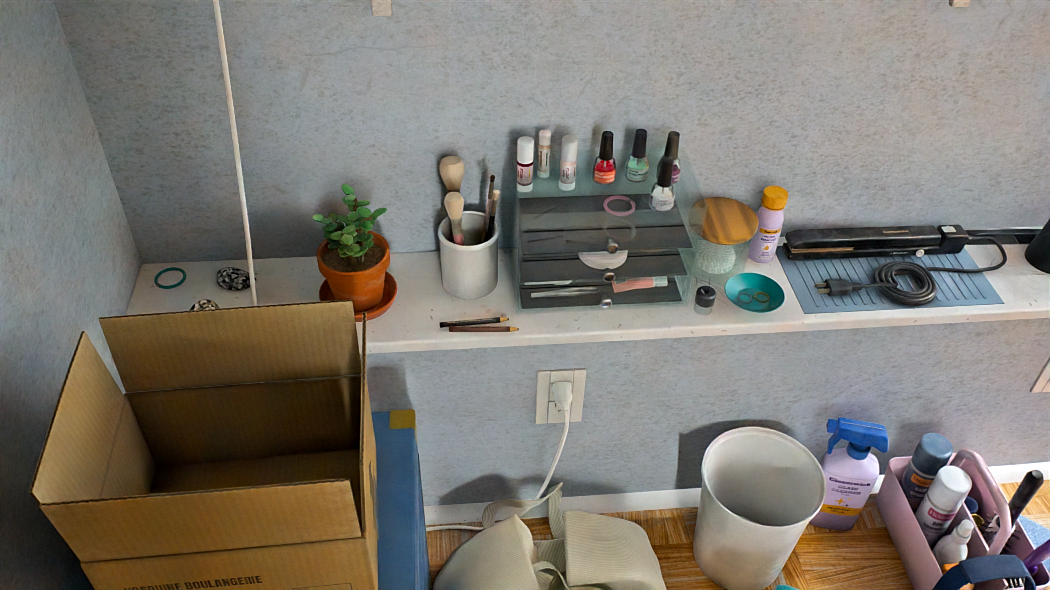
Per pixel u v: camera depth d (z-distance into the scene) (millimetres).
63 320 1010
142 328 885
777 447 1361
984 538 1362
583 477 1447
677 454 1429
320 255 1174
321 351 934
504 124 1185
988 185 1332
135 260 1258
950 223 1377
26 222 929
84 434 831
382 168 1213
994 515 1417
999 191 1342
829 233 1302
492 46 1108
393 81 1127
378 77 1121
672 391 1323
